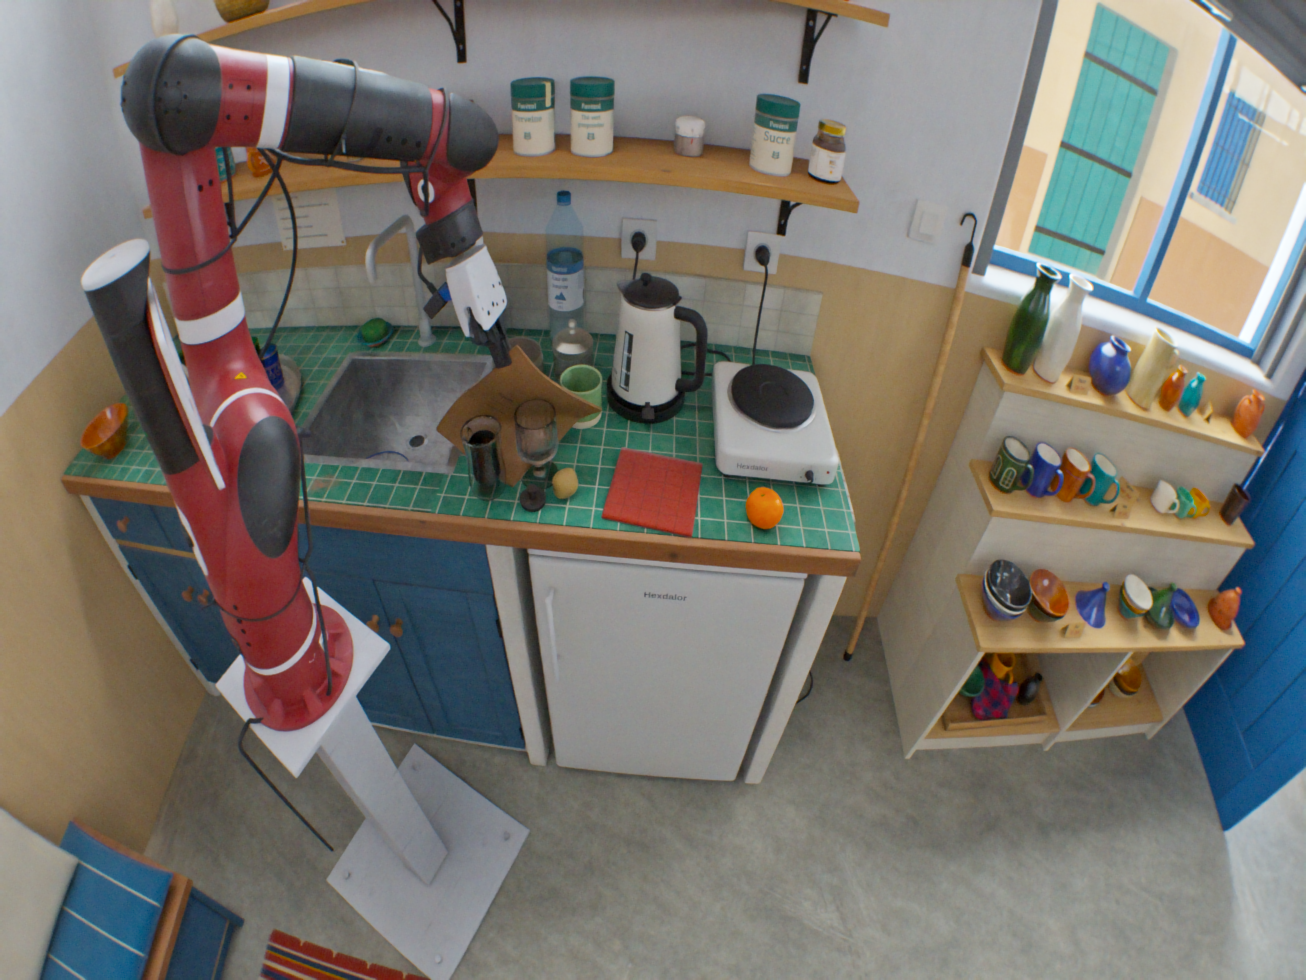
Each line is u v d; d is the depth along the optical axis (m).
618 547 1.013
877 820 1.575
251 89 0.434
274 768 1.538
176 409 0.500
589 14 0.976
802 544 1.014
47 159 0.827
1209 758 1.555
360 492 1.034
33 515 0.934
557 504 1.043
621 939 1.357
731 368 1.235
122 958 0.801
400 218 1.132
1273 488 1.373
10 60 0.639
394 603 1.203
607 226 1.258
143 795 1.307
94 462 1.048
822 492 1.102
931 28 0.921
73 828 0.954
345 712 0.907
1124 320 1.273
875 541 1.816
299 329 1.413
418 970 1.252
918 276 1.264
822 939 1.361
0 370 0.799
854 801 1.615
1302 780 1.473
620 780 1.641
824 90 1.035
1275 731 1.250
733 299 1.340
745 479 1.112
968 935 1.338
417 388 1.373
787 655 1.282
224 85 0.411
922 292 1.287
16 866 0.712
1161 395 1.287
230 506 0.599
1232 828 1.413
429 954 1.269
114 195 1.079
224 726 1.594
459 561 1.104
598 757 1.548
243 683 0.788
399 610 1.217
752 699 1.317
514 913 1.378
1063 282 1.332
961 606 1.448
